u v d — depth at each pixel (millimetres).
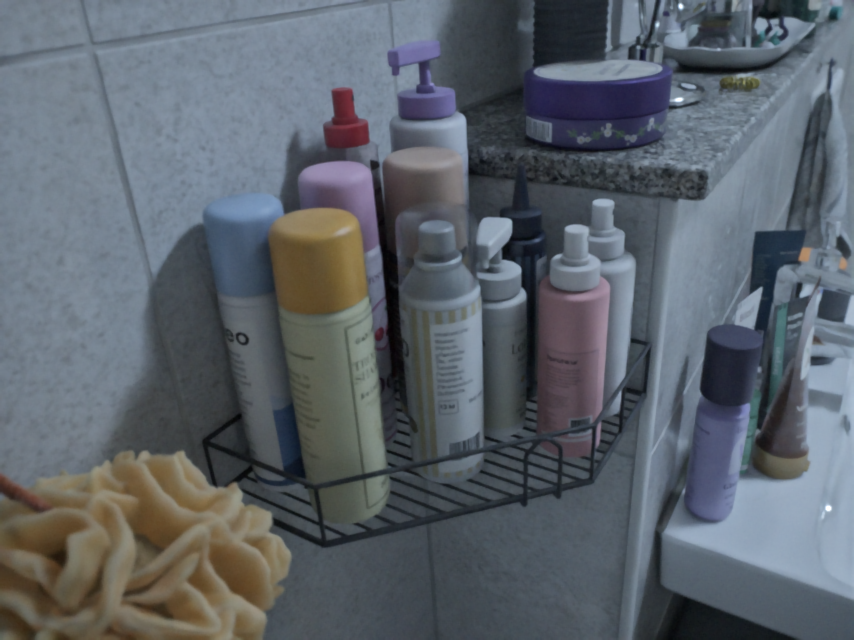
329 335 369
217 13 390
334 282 358
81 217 347
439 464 448
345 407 390
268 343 407
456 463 447
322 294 359
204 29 386
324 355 374
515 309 451
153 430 411
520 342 465
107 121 349
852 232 1750
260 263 387
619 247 459
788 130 905
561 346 434
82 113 337
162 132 376
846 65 1543
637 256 496
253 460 419
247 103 421
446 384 420
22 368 337
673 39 815
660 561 699
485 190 537
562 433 428
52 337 347
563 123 490
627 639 663
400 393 517
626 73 492
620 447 571
